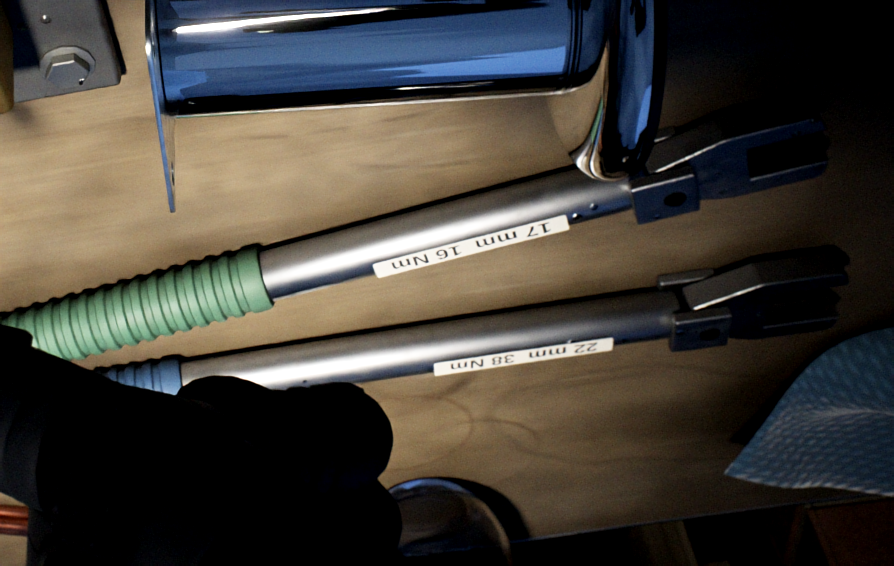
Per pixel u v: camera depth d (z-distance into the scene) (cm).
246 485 14.6
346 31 37.4
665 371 66.1
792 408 66.7
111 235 55.4
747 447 66.7
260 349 62.0
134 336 56.3
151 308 55.7
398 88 38.5
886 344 63.8
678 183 52.3
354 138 52.6
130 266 56.9
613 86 35.8
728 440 71.1
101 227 55.0
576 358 64.7
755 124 51.8
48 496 15.3
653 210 53.3
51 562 16.6
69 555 16.6
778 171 53.4
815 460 69.8
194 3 37.4
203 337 61.0
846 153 55.7
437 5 37.2
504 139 53.4
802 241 59.6
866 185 57.3
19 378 16.1
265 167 53.3
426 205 55.8
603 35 35.6
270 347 62.0
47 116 50.2
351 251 54.7
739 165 52.9
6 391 16.1
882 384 64.0
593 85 36.6
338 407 19.8
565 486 73.2
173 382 60.2
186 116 39.6
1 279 56.7
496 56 37.7
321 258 54.9
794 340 65.0
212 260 56.5
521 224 53.7
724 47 50.8
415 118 52.1
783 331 61.1
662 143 53.2
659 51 35.0
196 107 39.0
